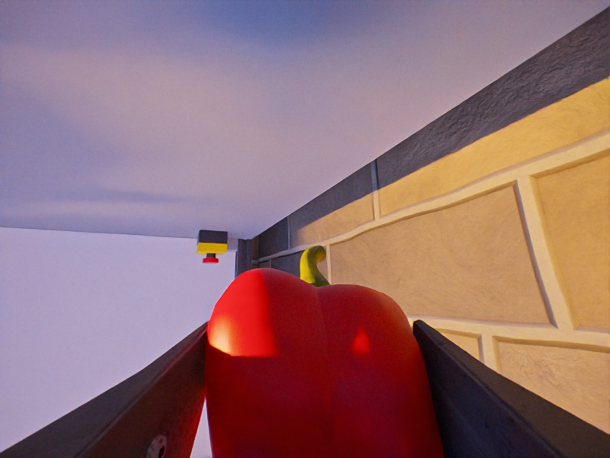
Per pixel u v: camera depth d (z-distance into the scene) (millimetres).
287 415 59
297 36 150
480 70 178
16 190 363
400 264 376
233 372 63
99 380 577
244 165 306
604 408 191
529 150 246
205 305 708
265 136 249
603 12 208
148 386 55
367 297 78
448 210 315
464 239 295
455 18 142
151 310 649
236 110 211
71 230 603
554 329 220
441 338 72
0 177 322
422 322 83
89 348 580
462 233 298
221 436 62
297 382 62
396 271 382
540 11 140
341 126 236
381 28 147
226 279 748
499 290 259
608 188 198
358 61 168
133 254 656
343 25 145
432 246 331
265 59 165
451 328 300
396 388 61
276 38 151
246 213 502
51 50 155
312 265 115
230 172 324
